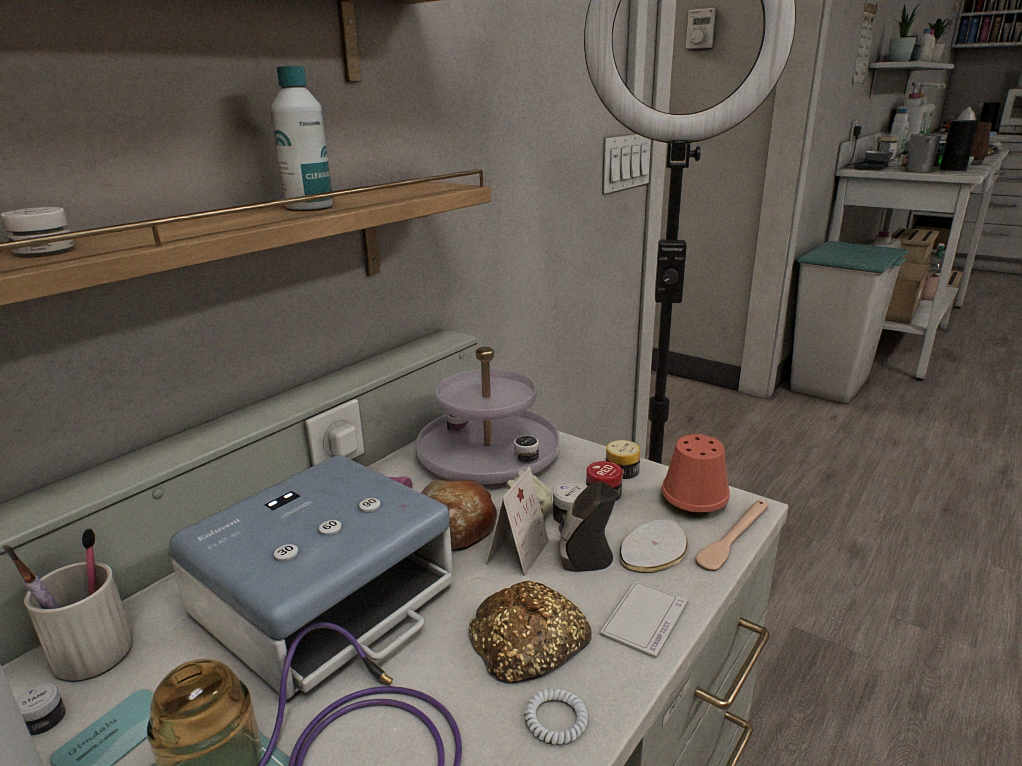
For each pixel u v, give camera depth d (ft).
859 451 8.294
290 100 2.486
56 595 2.142
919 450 8.292
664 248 3.553
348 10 2.853
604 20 3.270
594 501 2.412
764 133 8.599
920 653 5.363
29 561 2.131
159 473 2.413
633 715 1.938
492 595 2.291
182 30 2.374
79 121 2.190
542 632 2.089
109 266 1.950
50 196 2.174
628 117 3.426
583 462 3.242
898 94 12.174
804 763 4.515
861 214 12.029
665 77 5.134
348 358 3.326
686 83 8.973
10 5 1.984
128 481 2.365
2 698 1.332
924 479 7.690
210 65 2.477
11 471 2.267
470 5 3.428
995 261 15.817
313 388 3.075
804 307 9.351
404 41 3.151
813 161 8.897
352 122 3.026
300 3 2.699
